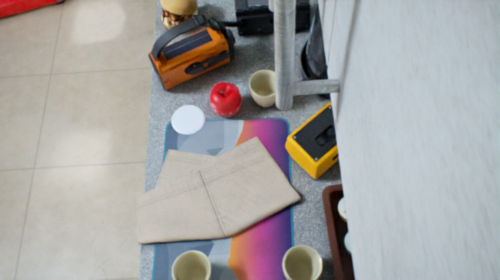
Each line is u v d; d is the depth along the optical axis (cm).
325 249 92.0
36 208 197.1
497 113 11.8
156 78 111.6
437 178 16.3
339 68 35.6
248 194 97.1
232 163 100.1
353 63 30.0
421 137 17.7
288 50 31.7
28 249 189.6
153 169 101.3
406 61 19.0
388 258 23.9
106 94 220.4
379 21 22.9
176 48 103.8
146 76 223.7
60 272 184.9
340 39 34.3
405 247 20.8
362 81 27.6
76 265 185.8
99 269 184.6
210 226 93.6
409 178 19.6
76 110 217.3
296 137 95.6
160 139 104.4
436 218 16.7
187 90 109.7
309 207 95.8
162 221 95.3
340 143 37.2
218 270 91.1
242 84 109.7
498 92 11.7
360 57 27.8
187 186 98.6
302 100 107.0
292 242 92.8
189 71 105.7
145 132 210.5
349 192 34.4
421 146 17.8
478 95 12.8
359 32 27.7
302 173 99.2
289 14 28.9
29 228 193.4
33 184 202.0
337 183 97.8
